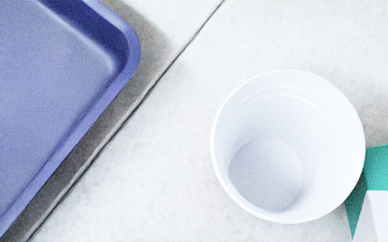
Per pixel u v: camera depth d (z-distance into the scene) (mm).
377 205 530
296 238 595
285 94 527
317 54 618
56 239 591
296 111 547
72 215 594
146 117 607
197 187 600
